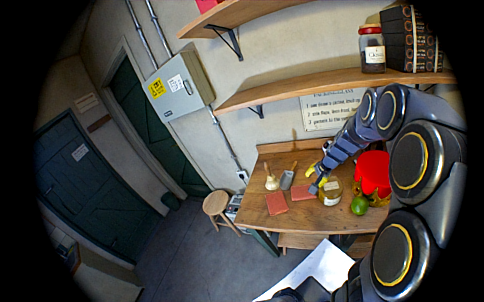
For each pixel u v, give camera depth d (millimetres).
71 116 847
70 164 867
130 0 444
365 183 391
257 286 891
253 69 640
